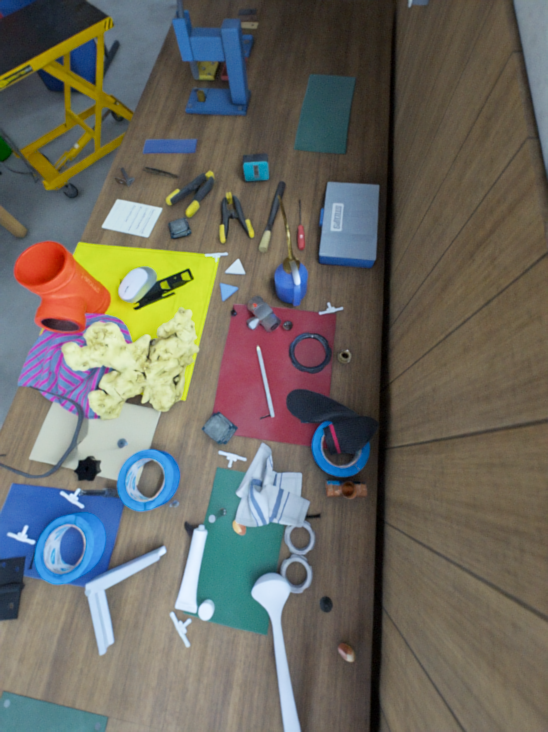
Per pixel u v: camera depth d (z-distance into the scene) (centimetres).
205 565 59.1
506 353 30.3
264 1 122.0
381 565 59.8
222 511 59.8
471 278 38.7
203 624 56.1
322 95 101.7
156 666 54.4
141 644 55.6
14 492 65.3
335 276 78.8
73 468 66.3
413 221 65.3
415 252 61.6
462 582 33.0
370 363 70.7
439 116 57.0
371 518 60.3
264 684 52.8
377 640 57.1
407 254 66.8
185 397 70.2
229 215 84.6
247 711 51.8
